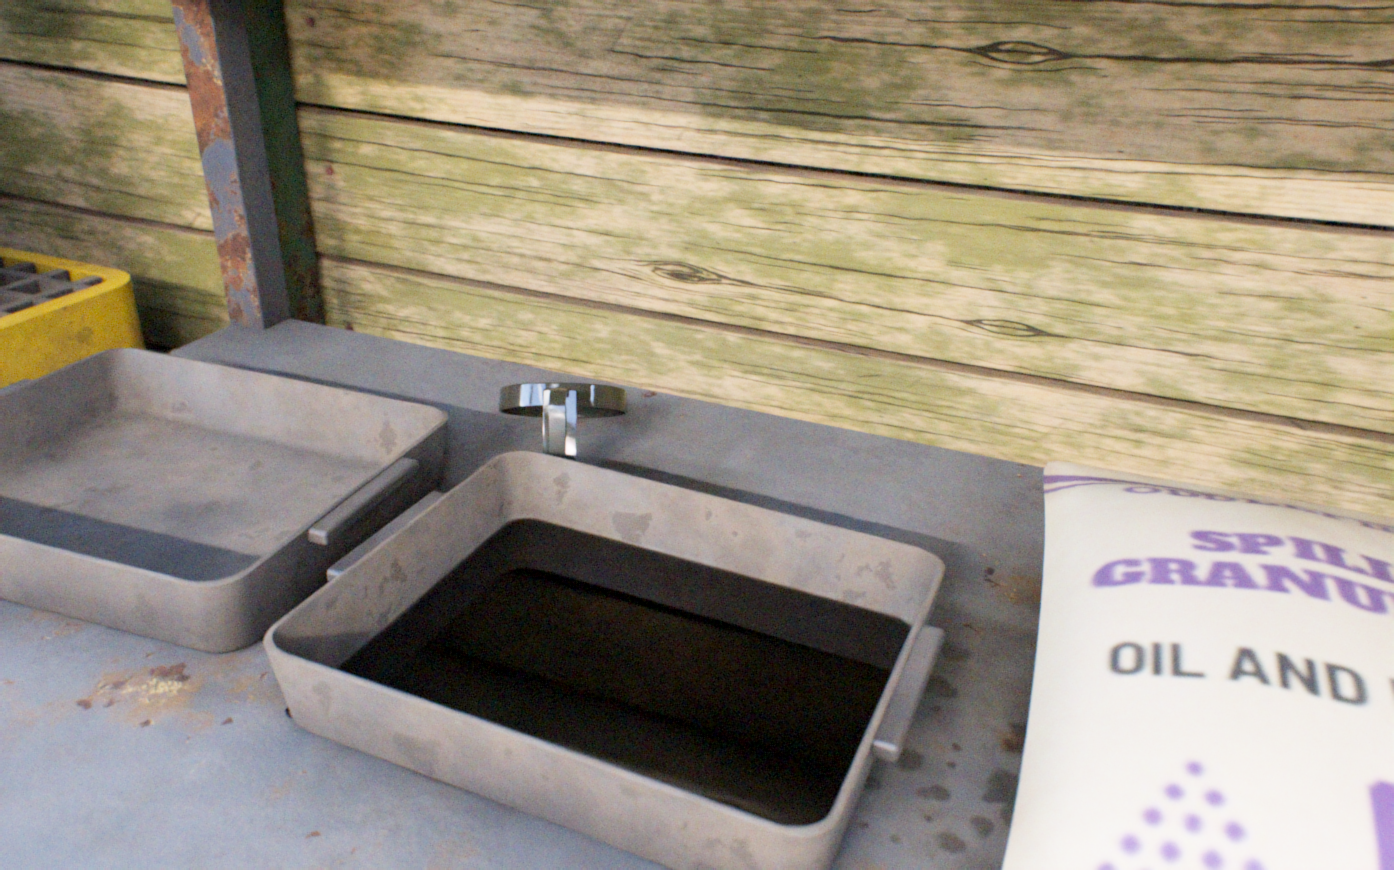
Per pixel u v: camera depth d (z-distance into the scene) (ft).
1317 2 2.556
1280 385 2.899
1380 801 1.433
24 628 2.161
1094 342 3.028
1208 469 3.054
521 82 3.365
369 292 3.911
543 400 2.664
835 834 1.566
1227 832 1.420
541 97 3.360
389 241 3.788
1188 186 2.794
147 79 4.293
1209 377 2.955
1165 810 1.452
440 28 3.396
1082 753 1.555
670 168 3.290
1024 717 1.996
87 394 2.847
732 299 3.385
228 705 1.975
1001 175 2.946
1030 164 2.909
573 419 2.664
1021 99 2.855
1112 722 1.575
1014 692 2.055
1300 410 2.906
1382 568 1.856
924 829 1.758
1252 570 1.812
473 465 2.766
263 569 2.067
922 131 2.977
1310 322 2.815
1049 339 3.070
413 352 3.392
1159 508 2.062
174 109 3.908
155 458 2.728
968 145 2.947
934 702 2.023
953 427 3.281
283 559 2.119
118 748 1.881
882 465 2.822
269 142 3.620
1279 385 2.900
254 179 3.360
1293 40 2.599
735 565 2.327
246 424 2.851
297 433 2.805
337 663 2.028
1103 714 1.593
